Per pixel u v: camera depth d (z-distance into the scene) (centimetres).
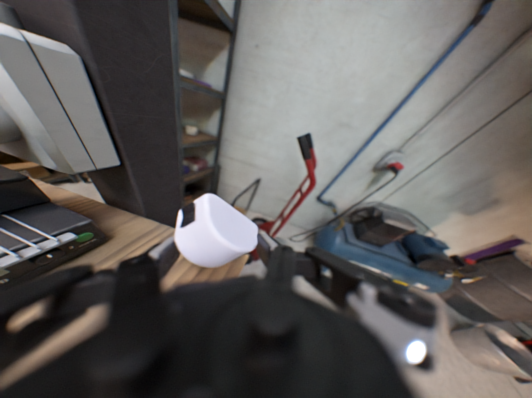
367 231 100.0
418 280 104.4
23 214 18.1
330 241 108.8
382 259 104.8
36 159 15.7
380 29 67.9
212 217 10.2
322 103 90.5
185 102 109.8
